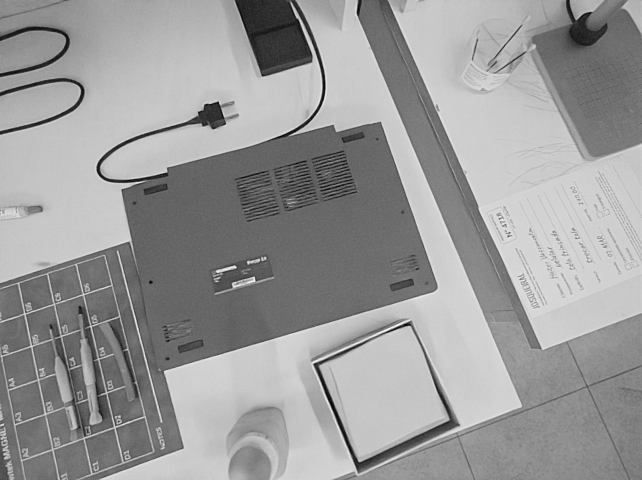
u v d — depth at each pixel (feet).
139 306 1.442
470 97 1.632
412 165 1.570
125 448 1.349
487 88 1.584
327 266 1.409
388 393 1.282
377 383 1.287
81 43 1.654
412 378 1.292
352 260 1.415
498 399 1.403
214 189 1.459
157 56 1.648
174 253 1.410
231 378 1.404
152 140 1.575
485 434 3.784
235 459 1.040
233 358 1.417
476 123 1.610
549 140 1.600
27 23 1.669
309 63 1.652
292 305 1.381
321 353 1.425
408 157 1.577
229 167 1.476
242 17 1.656
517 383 3.880
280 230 1.432
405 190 1.550
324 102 1.618
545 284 1.484
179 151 1.567
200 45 1.661
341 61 1.656
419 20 1.699
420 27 1.693
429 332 1.445
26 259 1.475
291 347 1.428
